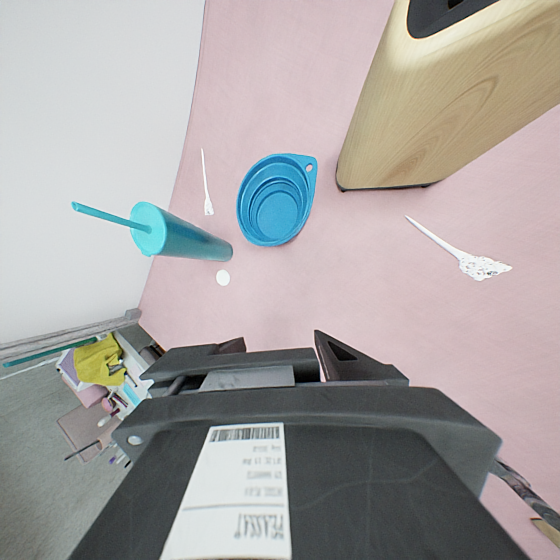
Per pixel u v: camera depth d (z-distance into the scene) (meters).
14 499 1.013
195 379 0.061
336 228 0.286
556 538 0.259
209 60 0.325
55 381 1.235
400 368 0.289
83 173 0.295
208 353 0.063
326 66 0.260
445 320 0.254
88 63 0.255
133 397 0.809
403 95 0.137
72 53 0.245
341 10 0.249
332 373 0.073
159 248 0.197
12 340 0.384
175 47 0.305
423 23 0.119
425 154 0.181
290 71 0.278
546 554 0.277
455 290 0.244
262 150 0.313
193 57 0.326
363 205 0.266
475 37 0.116
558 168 0.207
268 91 0.294
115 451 1.227
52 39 0.235
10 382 1.021
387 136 0.165
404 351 0.281
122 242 0.400
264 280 0.362
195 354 0.064
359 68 0.247
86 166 0.293
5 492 1.017
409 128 0.157
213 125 0.343
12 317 0.357
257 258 0.359
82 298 0.418
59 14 0.233
